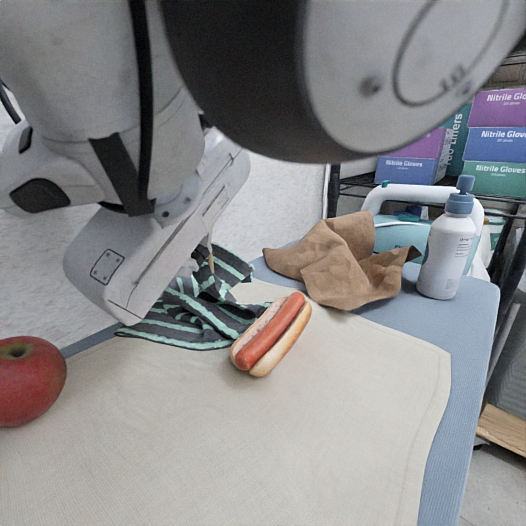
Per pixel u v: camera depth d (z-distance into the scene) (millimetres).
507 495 907
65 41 97
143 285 225
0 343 219
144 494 181
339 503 175
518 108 488
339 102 59
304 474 192
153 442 214
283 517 169
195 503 176
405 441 210
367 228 479
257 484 186
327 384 263
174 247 240
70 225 333
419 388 255
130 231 197
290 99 59
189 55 61
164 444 213
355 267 413
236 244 564
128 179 149
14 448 209
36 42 94
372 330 334
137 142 138
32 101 118
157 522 166
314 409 239
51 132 128
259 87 59
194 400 250
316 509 172
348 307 344
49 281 332
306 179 687
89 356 301
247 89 61
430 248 378
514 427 912
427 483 184
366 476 189
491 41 56
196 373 279
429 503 173
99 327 396
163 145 148
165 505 175
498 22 53
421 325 341
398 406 239
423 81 58
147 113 120
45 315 338
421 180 633
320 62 52
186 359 297
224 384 266
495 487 930
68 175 148
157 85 129
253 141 81
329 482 186
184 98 148
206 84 66
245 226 569
